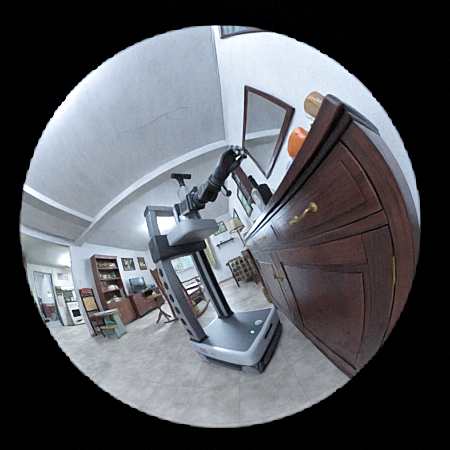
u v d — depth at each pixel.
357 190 0.091
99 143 0.666
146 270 4.166
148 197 2.008
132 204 1.918
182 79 0.532
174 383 0.293
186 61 0.333
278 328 0.594
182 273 4.298
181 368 0.480
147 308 2.635
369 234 0.087
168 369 0.455
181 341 0.954
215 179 0.437
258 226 0.629
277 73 0.234
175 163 1.521
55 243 0.844
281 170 0.821
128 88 0.358
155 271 1.827
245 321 0.692
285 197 0.292
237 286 2.730
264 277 1.079
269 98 0.427
